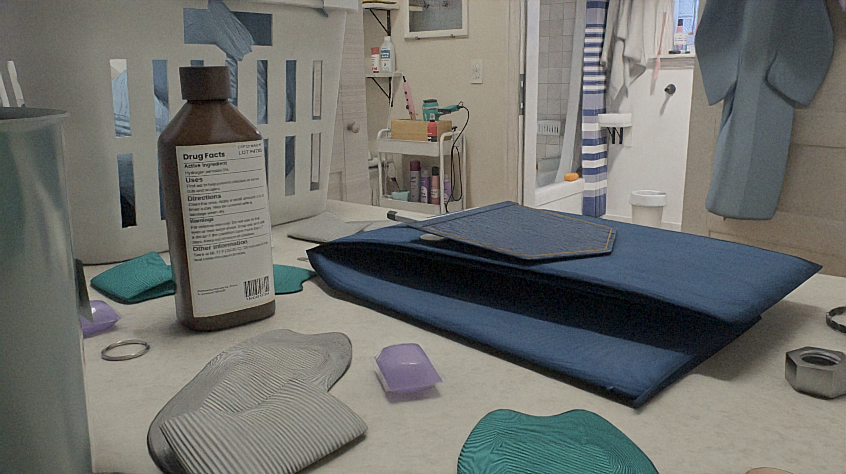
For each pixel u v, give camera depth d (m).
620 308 0.476
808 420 0.341
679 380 0.387
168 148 0.441
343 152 1.751
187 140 0.438
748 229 2.417
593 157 4.496
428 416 0.352
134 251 0.662
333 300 0.535
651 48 4.342
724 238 2.514
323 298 0.540
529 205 3.284
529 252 0.481
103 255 0.645
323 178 0.847
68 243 0.194
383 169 3.520
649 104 4.422
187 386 0.385
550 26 4.754
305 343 0.441
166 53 0.638
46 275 0.182
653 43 4.327
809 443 0.320
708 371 0.398
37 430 0.185
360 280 0.553
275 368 0.403
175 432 0.307
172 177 0.445
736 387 0.378
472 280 0.547
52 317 0.186
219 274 0.465
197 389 0.380
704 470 0.300
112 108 0.609
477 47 3.165
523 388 0.381
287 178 0.939
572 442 0.318
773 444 0.320
